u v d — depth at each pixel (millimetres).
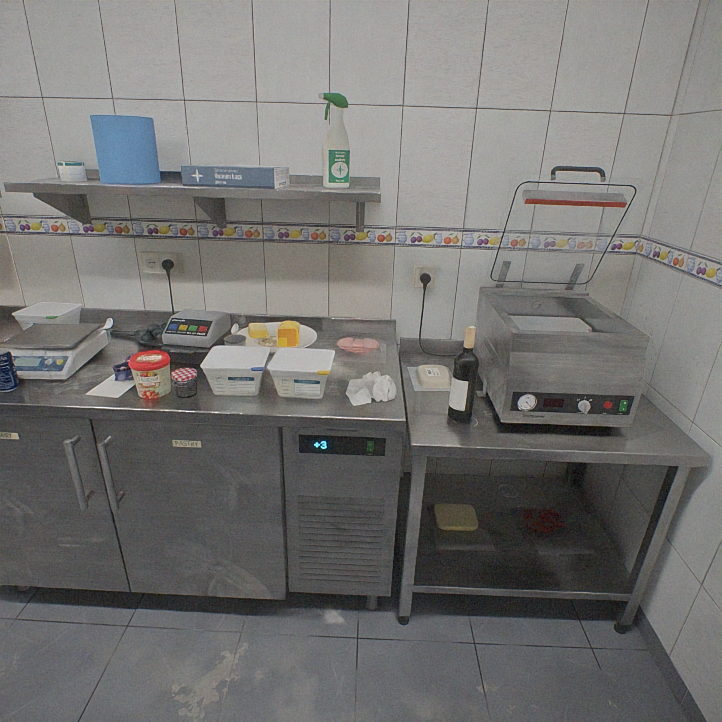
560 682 1537
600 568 1722
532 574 1690
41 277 1937
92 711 1417
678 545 1517
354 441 1414
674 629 1516
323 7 1541
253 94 1648
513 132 1671
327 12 1546
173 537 1543
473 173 1729
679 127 1588
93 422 1375
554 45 1562
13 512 1524
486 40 1563
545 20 1535
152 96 1660
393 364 1674
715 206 1409
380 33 1565
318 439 1415
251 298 1945
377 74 1613
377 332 1955
